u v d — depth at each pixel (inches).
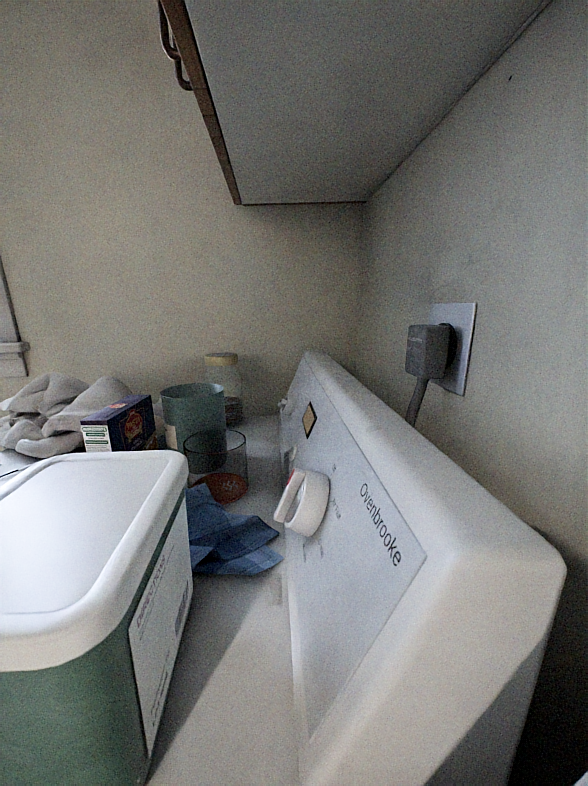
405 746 6.67
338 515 10.58
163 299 36.02
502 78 13.44
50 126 31.41
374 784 7.01
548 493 11.72
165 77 30.45
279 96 15.60
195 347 37.55
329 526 10.95
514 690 6.25
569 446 10.83
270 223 34.02
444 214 18.16
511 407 13.43
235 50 12.73
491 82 14.10
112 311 36.31
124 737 6.61
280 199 30.73
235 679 9.67
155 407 27.20
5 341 36.59
